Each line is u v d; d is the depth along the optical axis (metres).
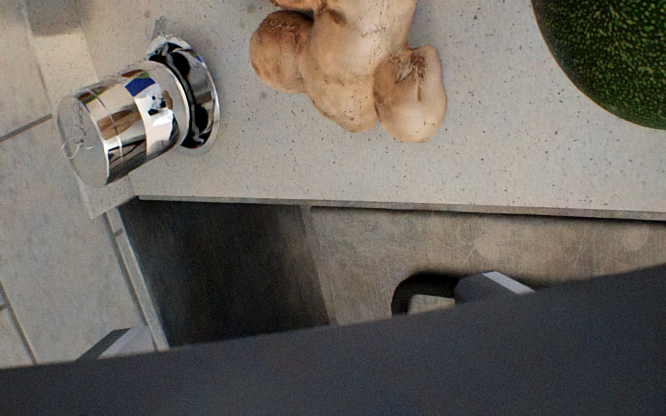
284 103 0.322
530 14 0.220
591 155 0.227
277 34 0.262
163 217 0.486
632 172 0.218
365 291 0.395
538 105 0.233
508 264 0.316
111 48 0.405
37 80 0.396
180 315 0.503
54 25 0.398
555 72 0.223
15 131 0.386
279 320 0.601
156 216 0.481
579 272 0.290
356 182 0.314
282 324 0.605
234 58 0.332
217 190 0.392
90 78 0.425
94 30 0.410
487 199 0.268
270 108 0.331
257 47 0.269
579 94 0.220
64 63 0.407
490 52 0.237
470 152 0.263
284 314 0.606
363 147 0.301
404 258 0.362
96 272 0.443
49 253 0.411
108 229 0.450
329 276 0.412
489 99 0.247
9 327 0.386
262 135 0.344
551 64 0.223
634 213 0.226
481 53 0.240
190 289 0.511
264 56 0.266
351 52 0.233
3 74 0.375
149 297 0.478
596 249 0.278
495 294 0.093
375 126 0.291
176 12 0.346
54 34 0.398
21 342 0.394
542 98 0.231
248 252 0.564
